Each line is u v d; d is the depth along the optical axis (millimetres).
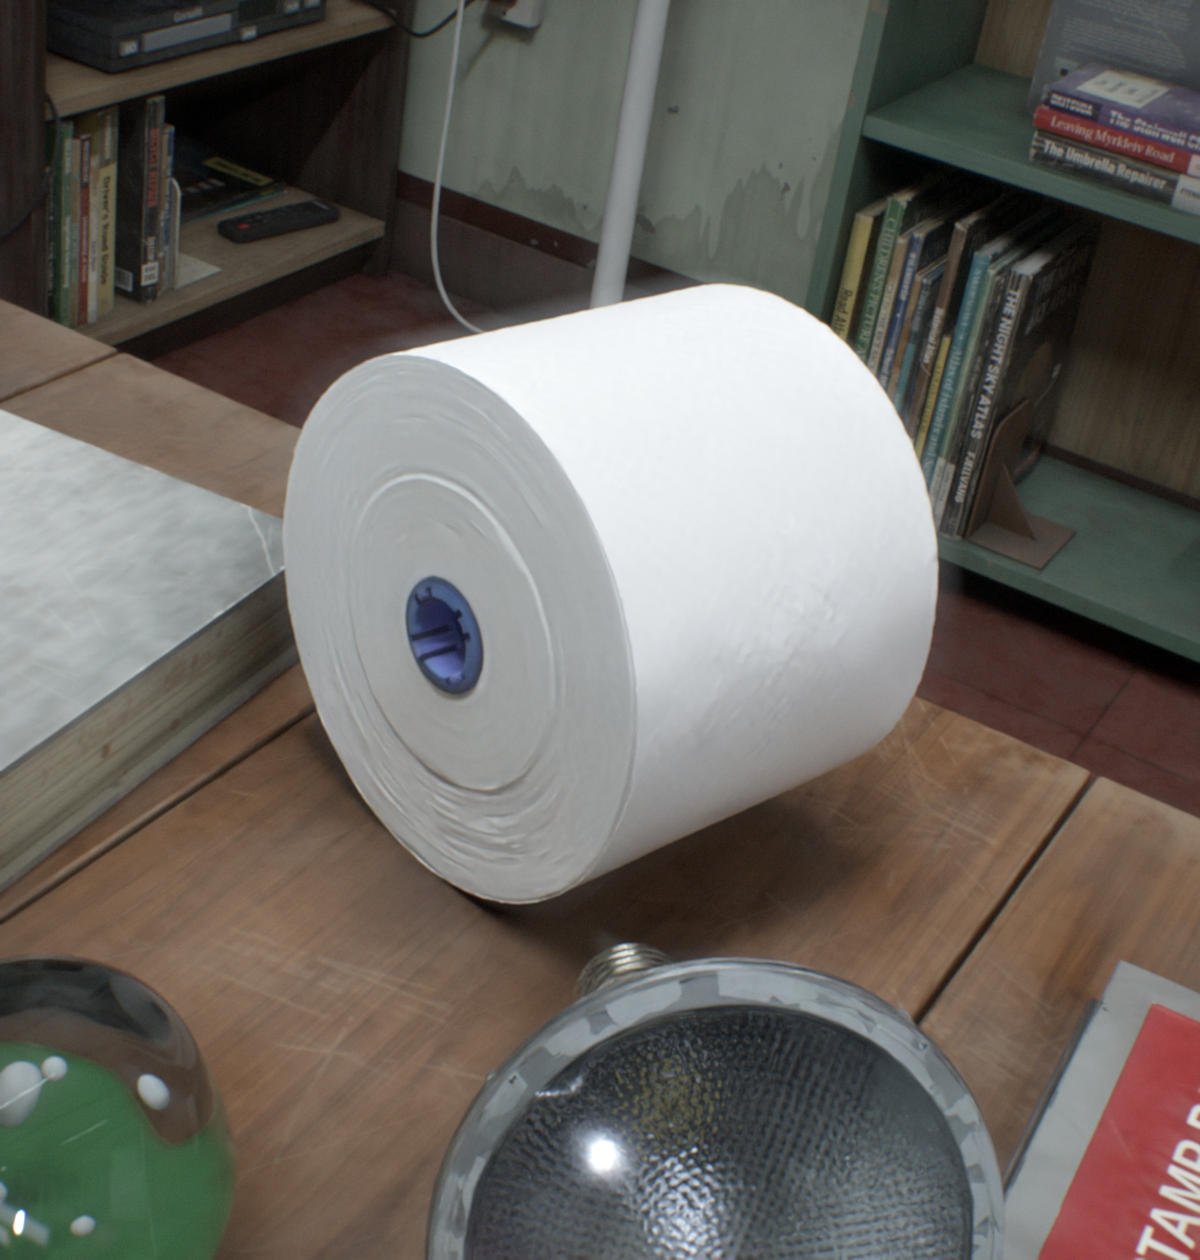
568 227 2558
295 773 513
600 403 433
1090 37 2016
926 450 2119
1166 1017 458
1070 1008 482
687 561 425
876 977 481
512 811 459
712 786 450
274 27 2339
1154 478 2288
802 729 463
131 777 498
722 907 494
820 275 2079
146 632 496
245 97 2675
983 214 2044
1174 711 2066
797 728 461
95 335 2232
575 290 2580
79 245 2192
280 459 650
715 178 2429
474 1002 453
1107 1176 414
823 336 480
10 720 459
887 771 554
